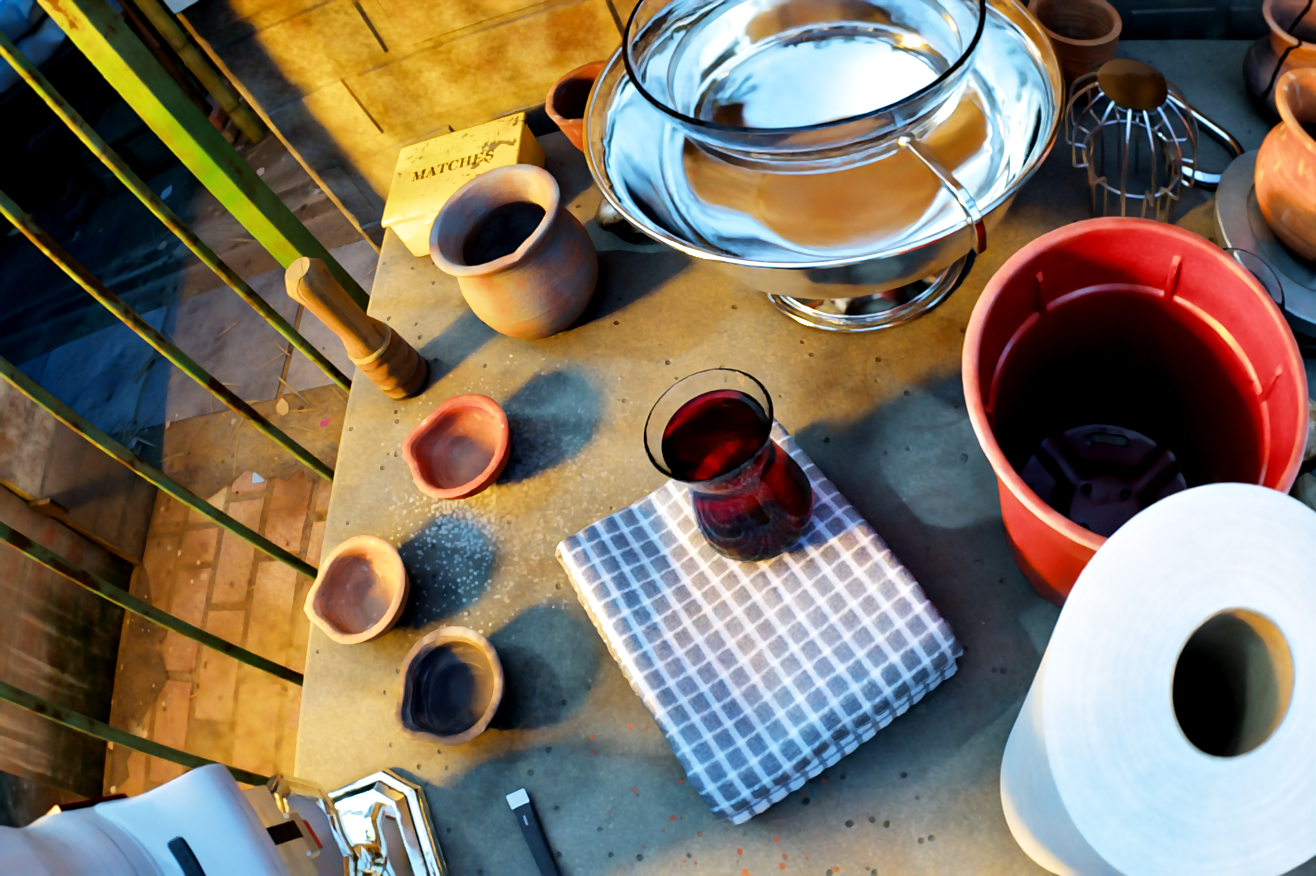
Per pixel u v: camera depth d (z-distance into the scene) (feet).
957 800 1.363
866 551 1.396
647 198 1.729
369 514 2.046
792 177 1.879
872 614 1.348
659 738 1.589
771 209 1.847
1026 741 0.885
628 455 1.891
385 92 2.413
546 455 1.959
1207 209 1.687
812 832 1.420
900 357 1.788
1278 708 0.648
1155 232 1.151
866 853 1.372
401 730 1.658
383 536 2.003
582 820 1.558
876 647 1.324
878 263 1.384
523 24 2.213
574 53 2.305
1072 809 0.670
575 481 1.904
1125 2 1.957
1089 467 1.534
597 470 1.899
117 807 0.942
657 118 1.837
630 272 2.124
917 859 1.337
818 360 1.848
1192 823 0.615
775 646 1.376
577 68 2.189
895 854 1.354
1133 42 1.974
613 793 1.566
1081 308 1.309
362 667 1.861
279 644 5.428
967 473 1.629
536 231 1.811
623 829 1.527
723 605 1.438
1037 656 1.429
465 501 1.973
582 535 1.557
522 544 1.874
